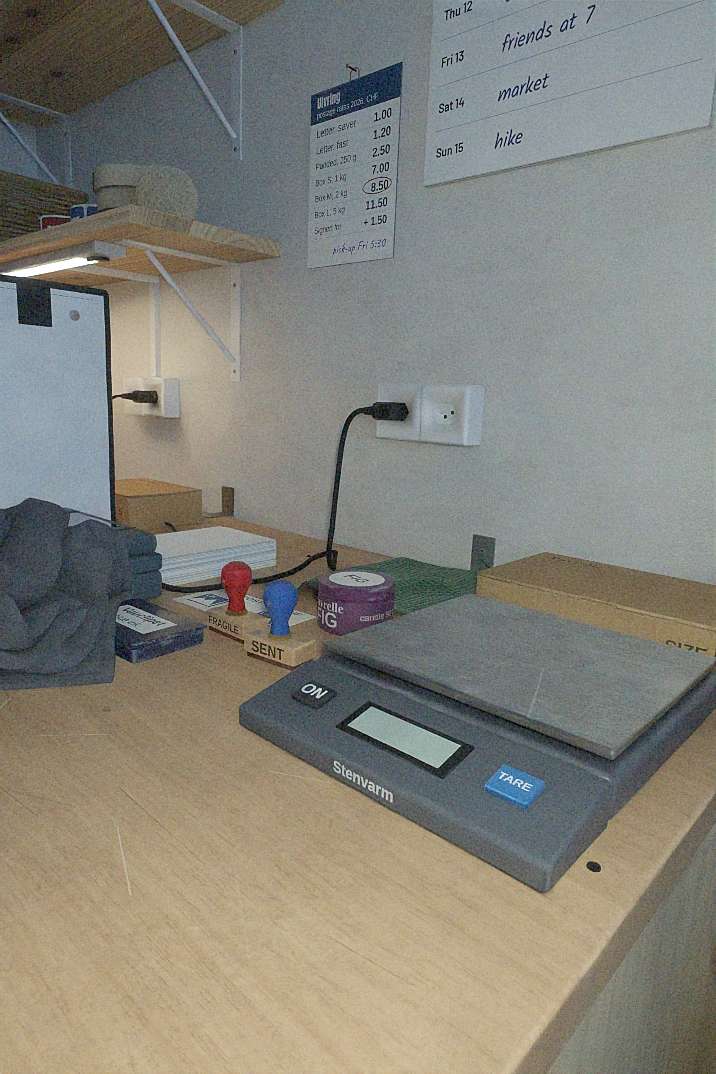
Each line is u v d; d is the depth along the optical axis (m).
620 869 0.294
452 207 0.754
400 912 0.264
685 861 0.331
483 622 0.489
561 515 0.713
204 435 1.118
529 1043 0.213
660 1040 0.418
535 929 0.258
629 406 0.652
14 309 0.702
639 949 0.342
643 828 0.323
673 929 0.393
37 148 1.379
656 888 0.297
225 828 0.310
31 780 0.341
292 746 0.368
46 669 0.444
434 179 0.753
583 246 0.662
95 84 1.140
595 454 0.680
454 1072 0.202
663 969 0.391
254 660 0.505
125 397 1.108
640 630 0.520
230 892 0.271
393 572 0.767
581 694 0.374
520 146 0.682
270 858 0.291
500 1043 0.212
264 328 0.987
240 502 1.076
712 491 0.612
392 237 0.810
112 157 1.199
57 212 1.174
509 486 0.750
